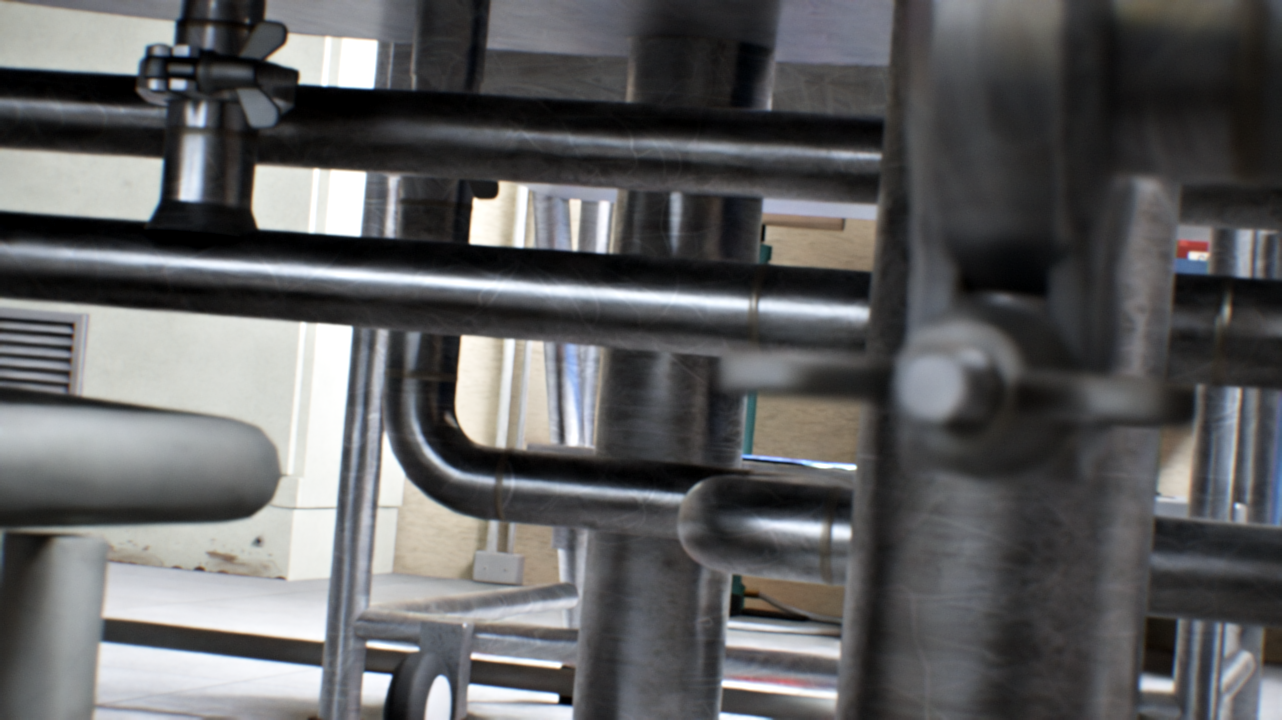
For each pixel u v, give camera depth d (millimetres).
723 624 1678
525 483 1496
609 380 1676
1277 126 293
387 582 4223
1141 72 292
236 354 4094
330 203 4101
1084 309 297
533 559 4443
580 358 2550
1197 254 3685
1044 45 280
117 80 1328
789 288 1163
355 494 2020
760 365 270
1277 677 3819
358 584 2021
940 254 300
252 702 2423
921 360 260
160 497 692
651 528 1486
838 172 1238
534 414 4453
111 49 4161
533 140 1271
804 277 1165
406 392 1513
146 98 1235
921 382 260
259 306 1221
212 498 723
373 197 2027
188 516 720
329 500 4188
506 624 2001
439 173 1293
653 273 1178
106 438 663
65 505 645
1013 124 284
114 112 1320
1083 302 297
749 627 3833
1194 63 291
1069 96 282
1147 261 805
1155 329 811
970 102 284
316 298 1211
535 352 4456
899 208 817
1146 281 805
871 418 821
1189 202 1202
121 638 2331
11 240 1244
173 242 1228
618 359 1671
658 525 1483
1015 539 791
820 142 1239
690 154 1253
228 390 4095
